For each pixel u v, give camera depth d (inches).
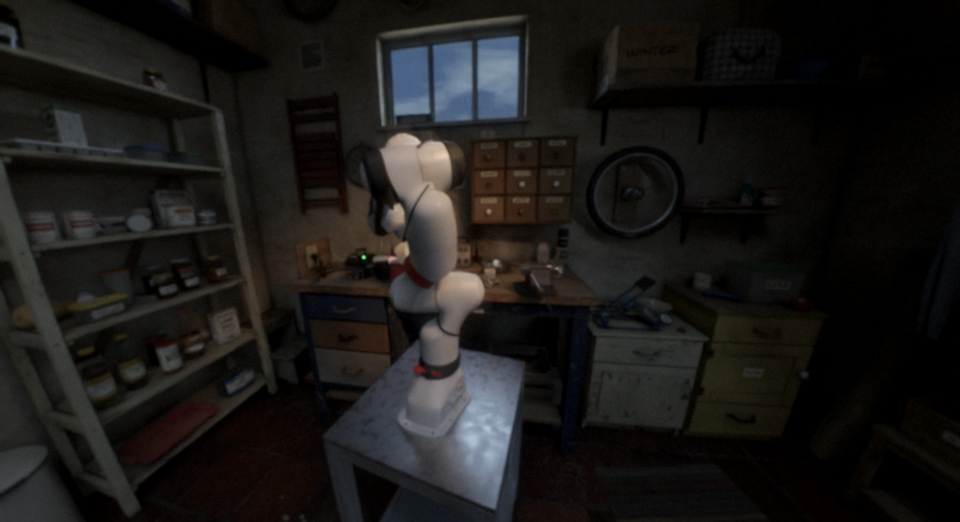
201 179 57.44
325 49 58.38
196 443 48.88
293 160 65.16
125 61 42.95
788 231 51.86
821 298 51.92
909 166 38.61
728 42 39.43
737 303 45.43
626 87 42.53
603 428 52.52
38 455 29.33
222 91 60.92
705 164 51.74
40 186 34.39
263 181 68.83
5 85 30.33
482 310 43.62
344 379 50.73
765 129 48.52
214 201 60.53
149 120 47.30
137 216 40.54
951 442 26.78
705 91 42.77
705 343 45.60
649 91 43.51
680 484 40.82
